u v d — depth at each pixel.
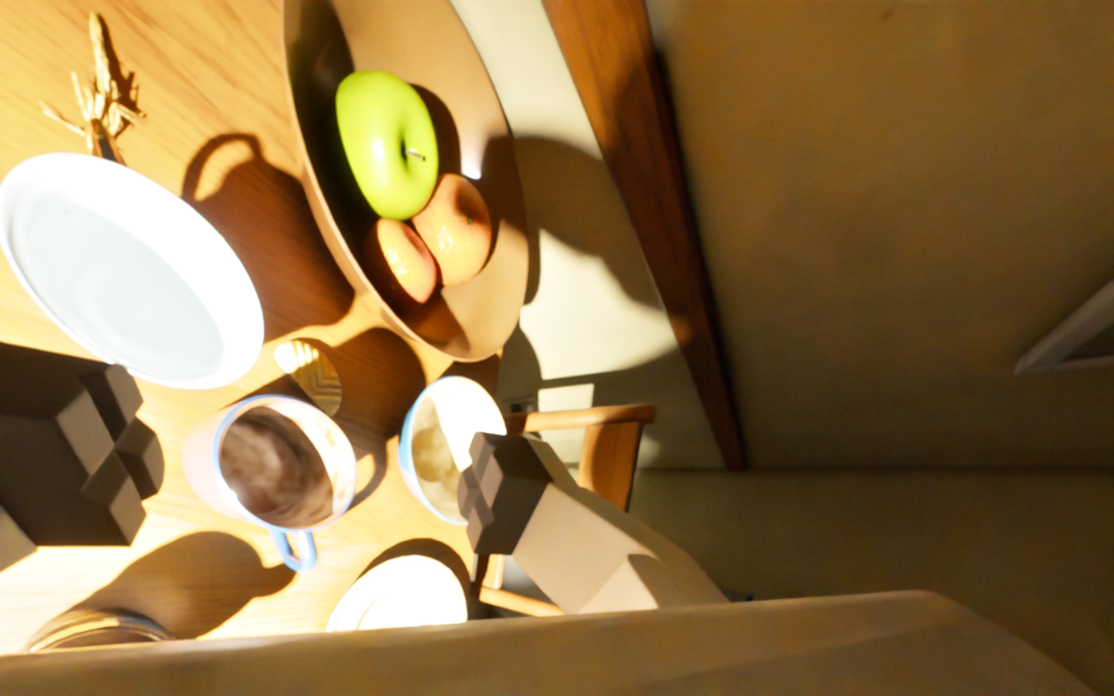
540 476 0.056
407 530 0.397
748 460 1.252
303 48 0.220
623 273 0.489
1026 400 0.650
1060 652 0.923
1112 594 0.878
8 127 0.171
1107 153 0.290
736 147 0.323
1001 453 0.892
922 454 0.972
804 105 0.288
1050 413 0.681
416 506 0.401
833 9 0.237
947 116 0.282
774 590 1.302
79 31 0.182
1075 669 0.909
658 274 0.462
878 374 0.636
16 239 0.139
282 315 0.271
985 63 0.251
